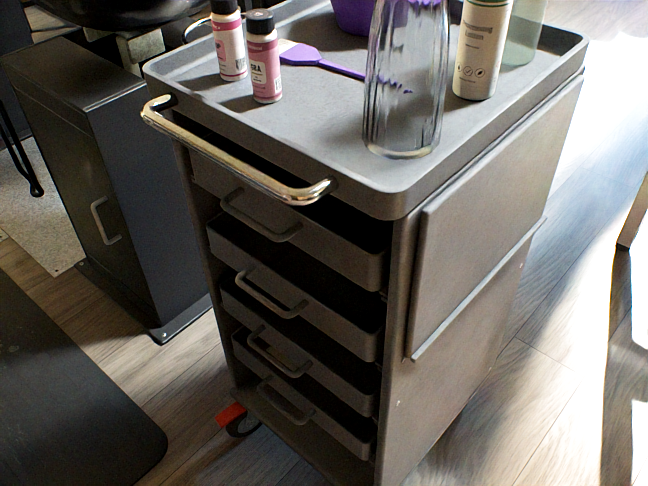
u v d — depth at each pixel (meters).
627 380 1.335
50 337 1.463
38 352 1.430
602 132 2.065
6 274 1.627
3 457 1.234
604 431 1.246
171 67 0.711
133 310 1.512
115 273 1.498
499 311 0.998
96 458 1.227
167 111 0.733
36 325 1.492
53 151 1.296
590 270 1.586
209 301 1.527
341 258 0.641
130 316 1.506
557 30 0.728
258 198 0.694
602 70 2.391
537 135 0.672
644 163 1.927
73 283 1.603
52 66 1.166
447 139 0.599
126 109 1.097
